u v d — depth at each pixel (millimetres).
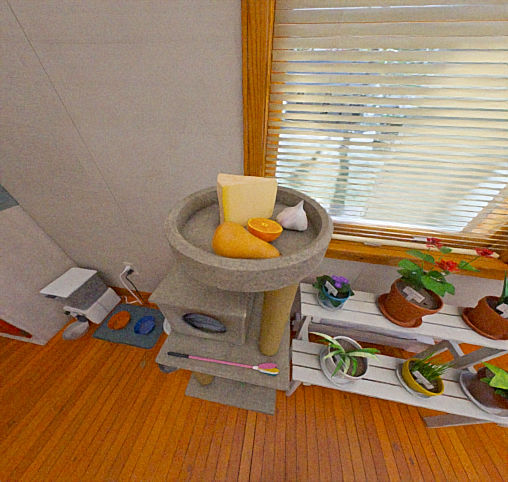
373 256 709
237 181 330
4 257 897
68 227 985
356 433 846
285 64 451
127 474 733
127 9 416
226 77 465
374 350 633
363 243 751
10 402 896
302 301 718
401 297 594
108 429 832
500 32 375
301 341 800
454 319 676
